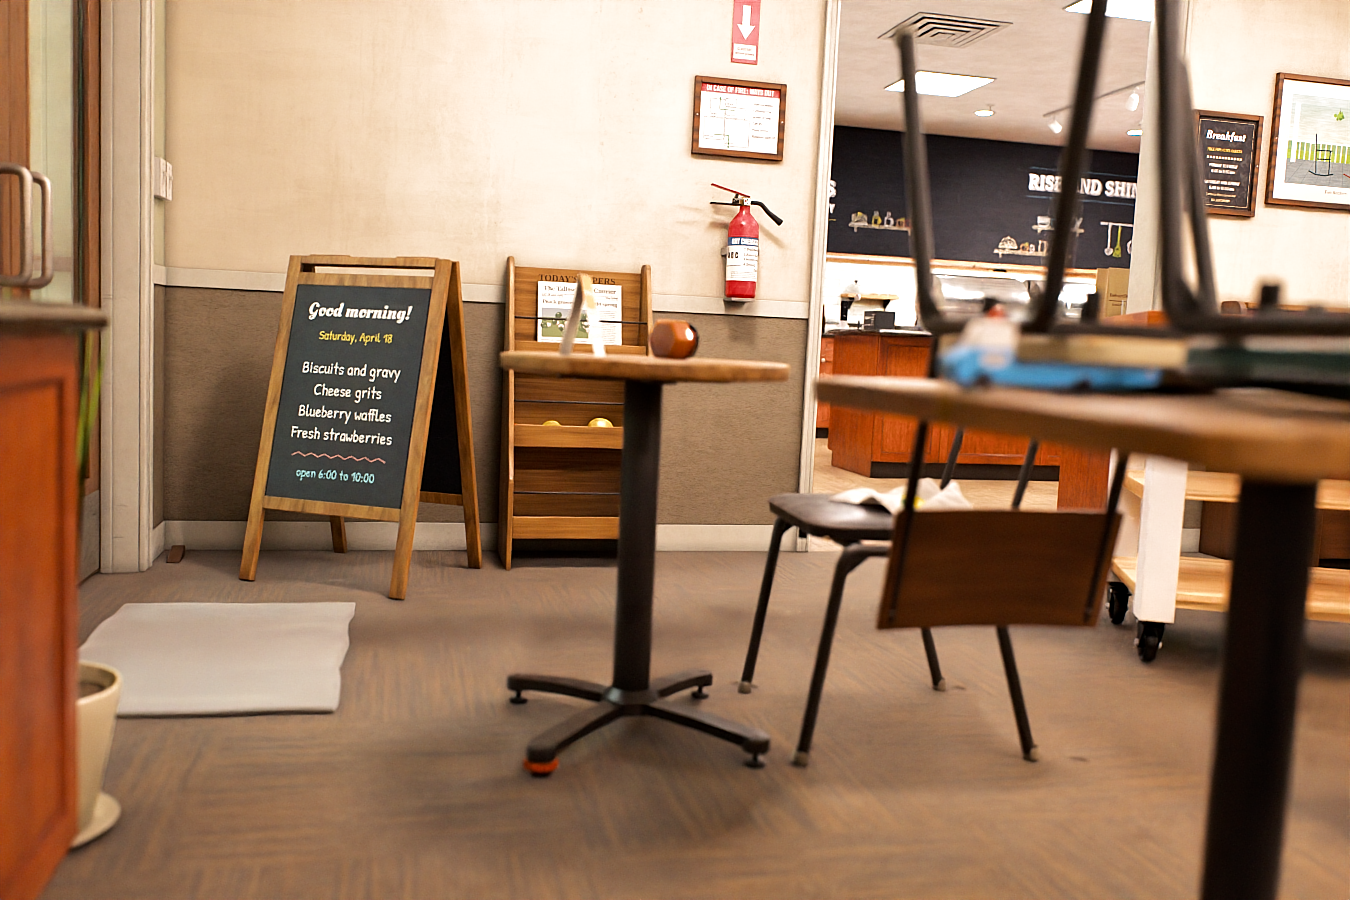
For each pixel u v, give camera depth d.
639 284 4.039
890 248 10.162
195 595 3.189
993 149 10.288
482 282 3.944
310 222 3.798
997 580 1.700
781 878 1.659
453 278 3.422
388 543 3.955
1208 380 0.984
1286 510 1.116
